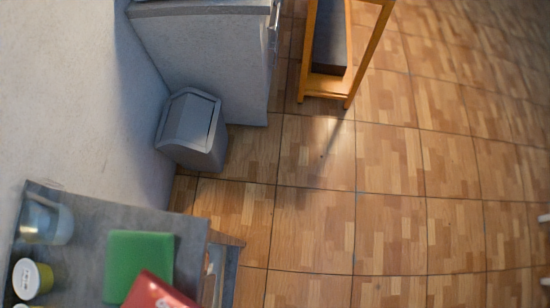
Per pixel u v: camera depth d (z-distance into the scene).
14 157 0.440
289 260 1.267
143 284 0.398
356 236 1.302
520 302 1.084
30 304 0.423
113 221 0.503
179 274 0.466
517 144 1.477
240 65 1.042
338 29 1.507
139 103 0.998
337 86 1.464
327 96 1.472
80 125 0.668
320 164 1.451
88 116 0.700
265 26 0.986
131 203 0.998
